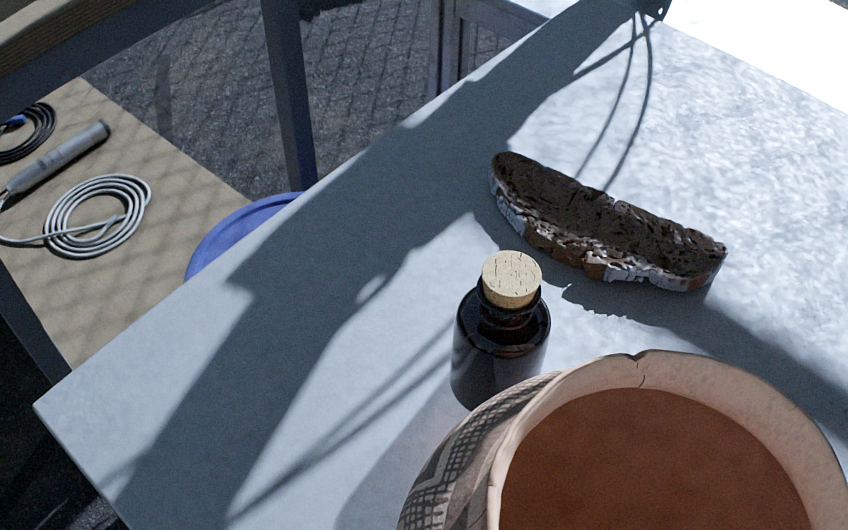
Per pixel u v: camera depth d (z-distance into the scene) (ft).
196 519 1.159
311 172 4.072
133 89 6.080
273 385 1.335
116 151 4.688
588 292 1.487
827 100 2.294
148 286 3.933
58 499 3.645
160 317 1.432
